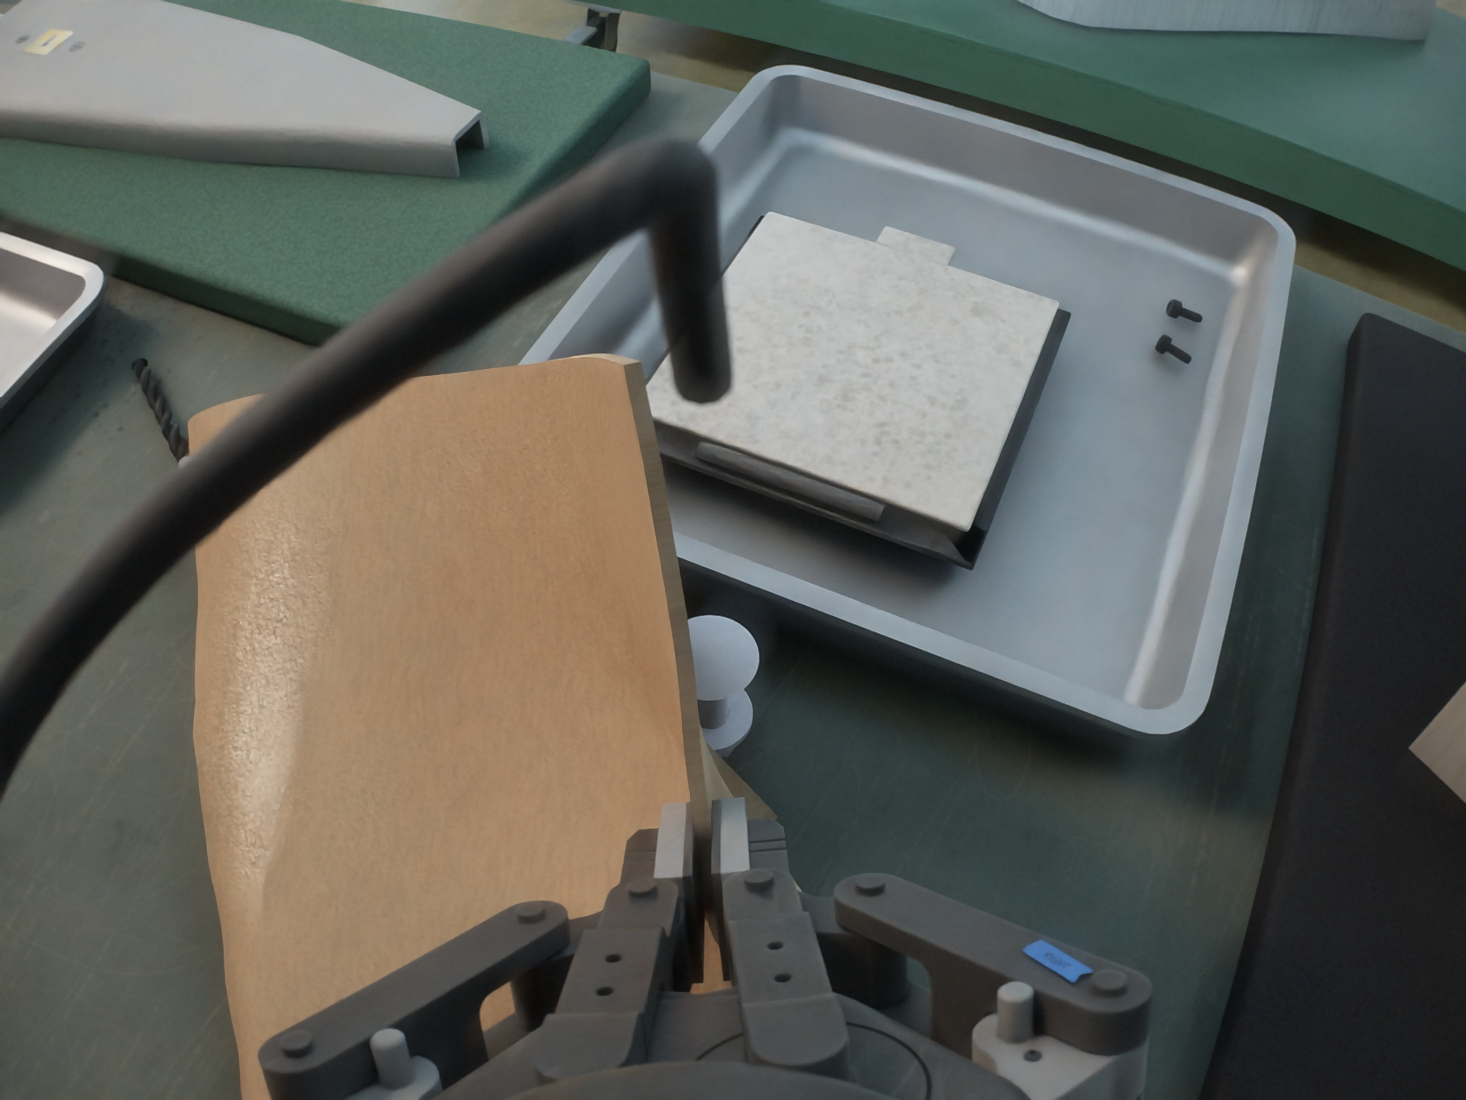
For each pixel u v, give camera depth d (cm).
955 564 34.7
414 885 26.9
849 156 48.6
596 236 5.5
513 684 29.6
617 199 5.5
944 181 47.6
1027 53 156.5
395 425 31.7
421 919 26.5
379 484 31.5
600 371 24.3
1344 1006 26.4
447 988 16.5
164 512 6.1
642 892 19.0
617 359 22.2
